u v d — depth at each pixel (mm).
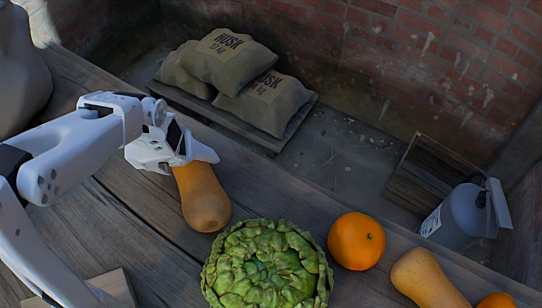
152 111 247
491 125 1330
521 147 1213
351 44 1525
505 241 1211
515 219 1206
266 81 1647
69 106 489
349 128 1812
